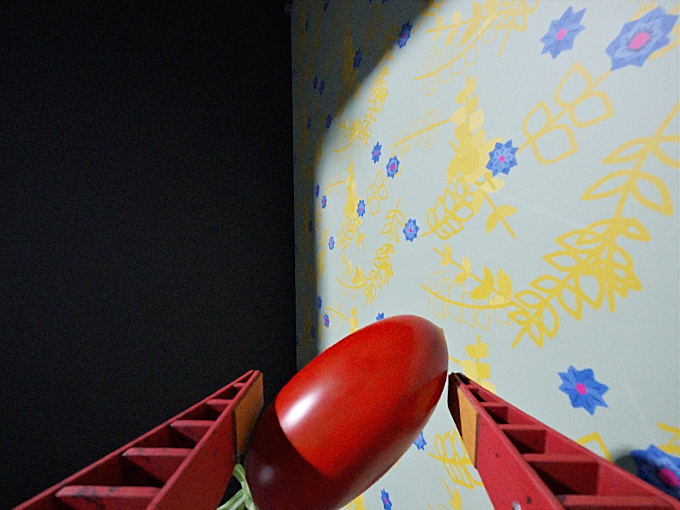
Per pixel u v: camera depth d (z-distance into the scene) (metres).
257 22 0.721
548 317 0.195
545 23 0.197
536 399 0.202
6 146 0.515
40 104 0.537
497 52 0.229
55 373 0.529
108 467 0.069
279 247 0.718
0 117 0.513
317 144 0.588
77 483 0.063
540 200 0.200
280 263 0.717
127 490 0.060
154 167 0.611
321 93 0.568
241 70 0.698
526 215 0.208
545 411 0.197
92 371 0.552
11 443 0.500
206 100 0.661
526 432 0.080
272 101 0.728
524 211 0.210
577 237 0.180
